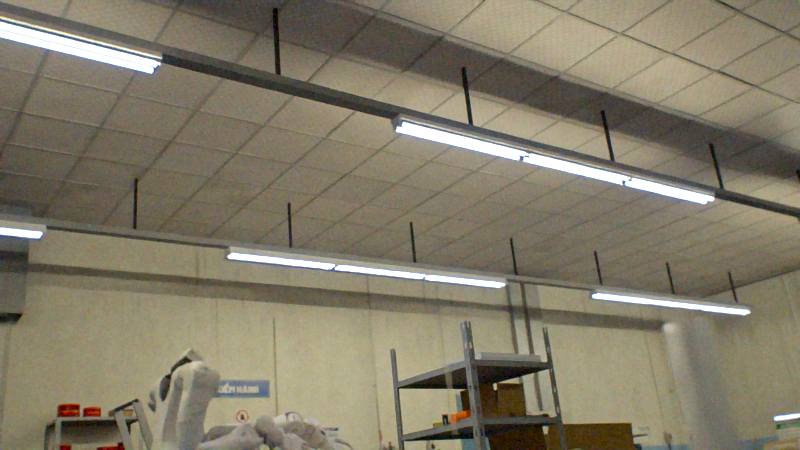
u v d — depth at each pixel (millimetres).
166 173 7397
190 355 2935
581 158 6495
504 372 4073
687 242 11118
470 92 6474
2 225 6537
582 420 11814
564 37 5829
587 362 12314
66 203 7844
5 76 5651
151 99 6114
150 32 5307
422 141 7253
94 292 8273
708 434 1030
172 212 8319
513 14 5488
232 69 4750
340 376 9644
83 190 7590
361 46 5687
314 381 9413
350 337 9921
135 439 8013
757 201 7955
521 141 6117
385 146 7271
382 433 9717
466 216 9271
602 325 12825
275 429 2969
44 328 7873
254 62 5756
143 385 8239
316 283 9901
